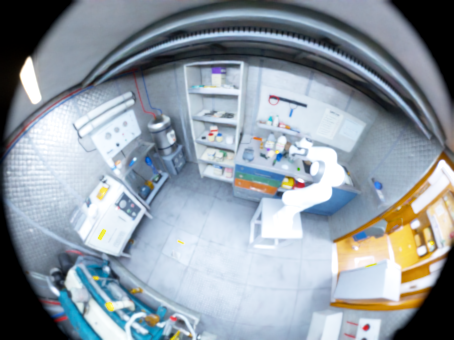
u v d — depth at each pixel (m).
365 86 0.558
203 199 1.957
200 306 0.868
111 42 0.194
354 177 1.238
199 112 1.532
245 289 1.057
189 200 1.925
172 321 0.455
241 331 0.643
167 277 1.071
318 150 0.573
